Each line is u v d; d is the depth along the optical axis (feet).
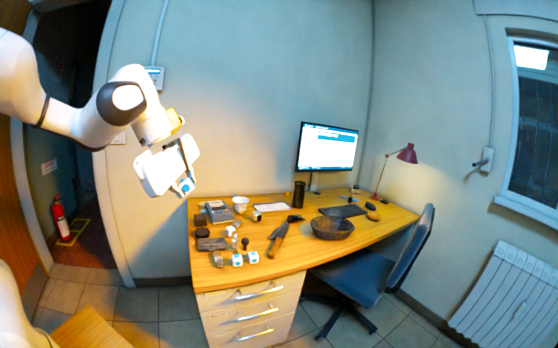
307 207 3.773
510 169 1.862
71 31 3.022
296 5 3.418
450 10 2.268
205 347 2.435
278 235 2.620
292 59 3.751
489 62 1.868
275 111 3.899
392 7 3.717
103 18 4.860
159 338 2.304
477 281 1.998
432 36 2.950
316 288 4.396
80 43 3.895
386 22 4.048
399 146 4.260
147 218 3.231
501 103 1.834
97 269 3.260
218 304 1.788
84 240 4.011
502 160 1.937
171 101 2.973
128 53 2.361
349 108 4.768
